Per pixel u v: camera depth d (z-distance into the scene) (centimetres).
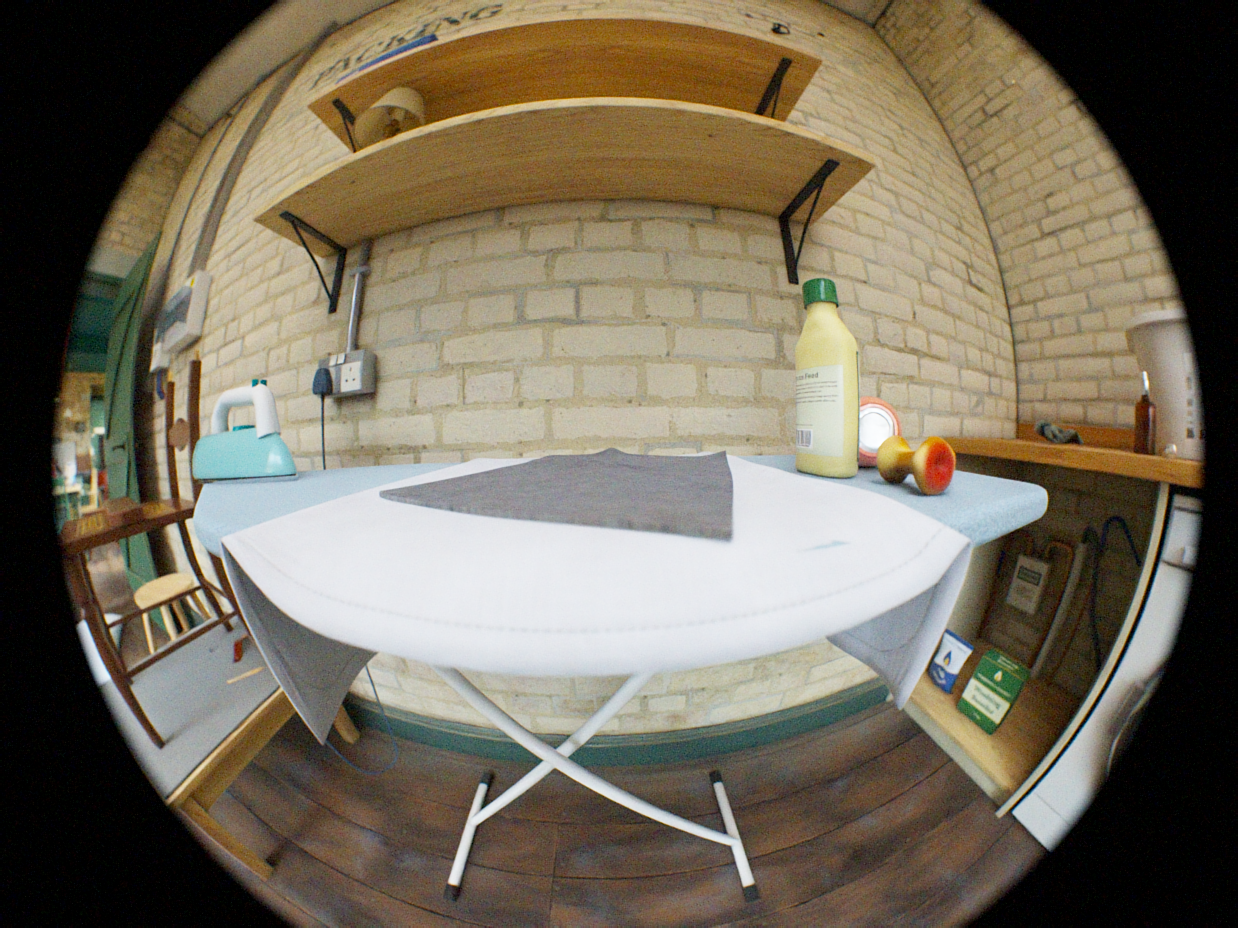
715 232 53.5
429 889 19.1
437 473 31.6
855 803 38.2
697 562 11.6
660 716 64.4
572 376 55.2
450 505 16.9
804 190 42.2
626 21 25.0
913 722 55.3
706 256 54.2
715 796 51.9
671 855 36.3
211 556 31.2
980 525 12.4
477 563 11.1
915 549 10.6
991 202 48.4
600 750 63.1
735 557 11.7
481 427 55.1
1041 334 47.2
